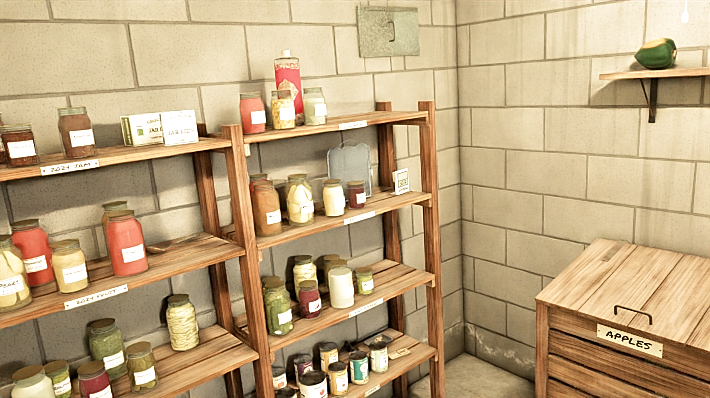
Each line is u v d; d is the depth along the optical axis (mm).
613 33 2005
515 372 2721
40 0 1417
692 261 1898
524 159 2419
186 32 1691
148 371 1475
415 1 2358
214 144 1466
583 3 2069
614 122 2071
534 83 2302
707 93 1808
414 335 2664
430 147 2073
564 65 2180
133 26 1582
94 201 1575
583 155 2198
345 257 2280
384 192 2199
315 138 2089
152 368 1486
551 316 1890
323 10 2034
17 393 1280
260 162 1941
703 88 1817
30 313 1217
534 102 2320
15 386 1294
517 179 2470
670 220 1985
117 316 1665
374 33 2209
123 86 1586
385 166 2300
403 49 2342
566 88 2194
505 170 2517
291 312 1934
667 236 2005
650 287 1814
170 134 1448
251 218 1575
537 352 1956
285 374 1996
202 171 1714
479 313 2829
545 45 2230
